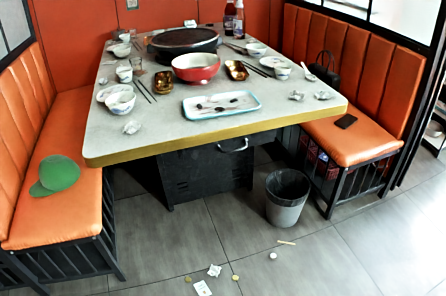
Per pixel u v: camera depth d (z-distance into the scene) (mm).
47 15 1525
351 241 1307
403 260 1173
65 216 906
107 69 1272
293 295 1102
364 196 1550
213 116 855
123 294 1104
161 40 1248
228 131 825
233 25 1539
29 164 1163
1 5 1075
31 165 1151
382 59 1238
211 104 925
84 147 757
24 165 1133
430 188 1554
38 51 1505
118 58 1399
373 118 1430
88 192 1016
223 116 869
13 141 1045
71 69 1824
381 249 1246
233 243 1341
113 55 1454
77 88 1846
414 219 1372
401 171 1391
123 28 1719
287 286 1140
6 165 942
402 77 1144
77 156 1185
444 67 1029
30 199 960
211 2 1903
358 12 1359
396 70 1168
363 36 1329
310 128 1361
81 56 1800
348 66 1502
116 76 1185
